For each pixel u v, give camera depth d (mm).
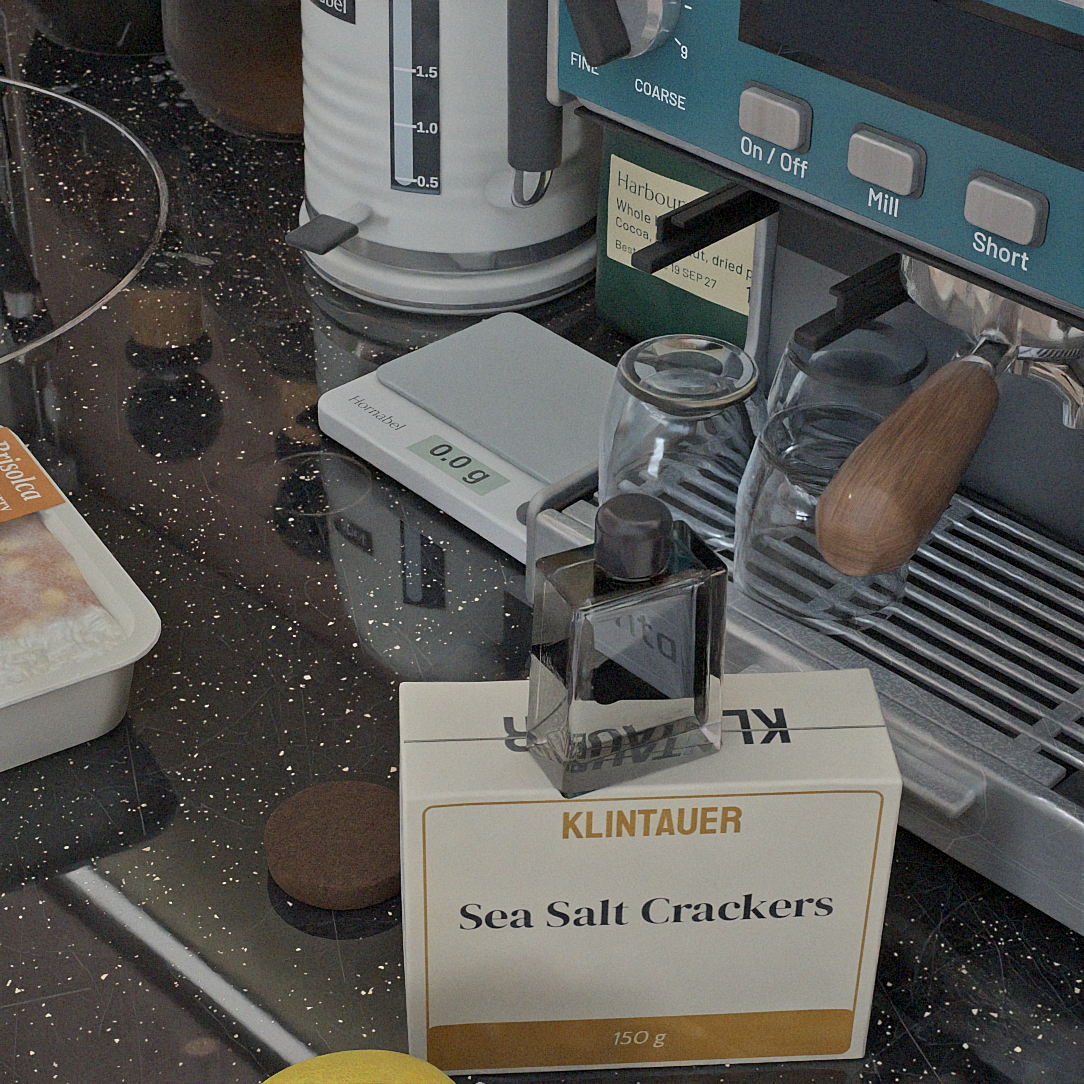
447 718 695
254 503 1001
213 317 1134
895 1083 735
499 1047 729
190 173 1265
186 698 890
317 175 1143
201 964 774
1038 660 819
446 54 1063
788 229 891
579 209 1139
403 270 1134
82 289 1156
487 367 1057
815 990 724
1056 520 885
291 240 1091
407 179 1100
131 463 1025
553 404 1032
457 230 1113
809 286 928
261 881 807
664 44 747
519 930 699
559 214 1129
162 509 996
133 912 793
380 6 1058
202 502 1001
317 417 1059
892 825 684
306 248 1088
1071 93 641
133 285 1159
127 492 1006
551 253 1137
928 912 799
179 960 775
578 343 1118
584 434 1012
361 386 1050
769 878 694
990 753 776
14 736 839
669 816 677
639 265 850
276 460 1029
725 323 1064
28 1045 743
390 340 1118
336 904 792
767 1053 738
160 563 963
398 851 803
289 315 1137
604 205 1087
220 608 938
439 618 935
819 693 707
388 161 1100
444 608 940
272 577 956
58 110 1331
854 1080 736
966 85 666
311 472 1021
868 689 709
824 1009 729
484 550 974
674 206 1054
